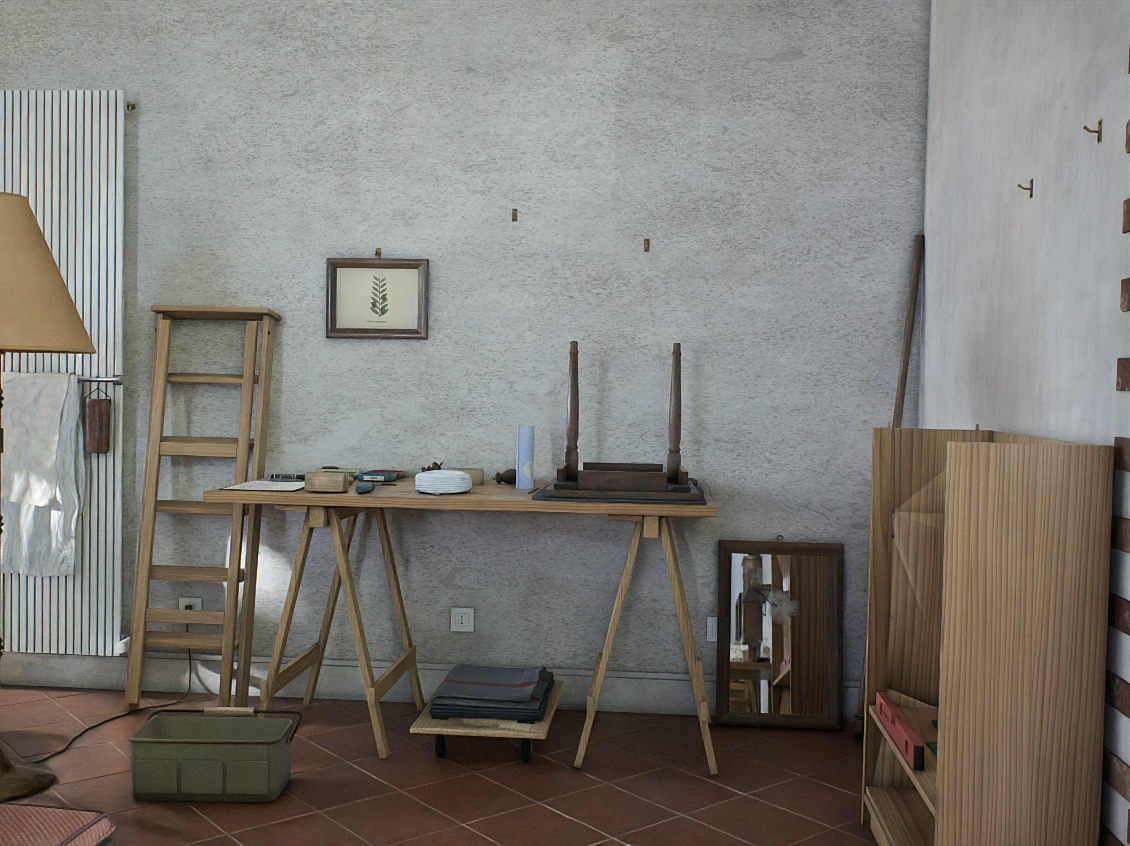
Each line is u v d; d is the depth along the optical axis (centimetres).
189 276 402.7
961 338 328.1
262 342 389.6
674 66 385.7
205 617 375.7
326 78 396.1
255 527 383.6
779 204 384.3
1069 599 211.3
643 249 388.7
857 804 309.8
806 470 386.6
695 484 375.3
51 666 410.6
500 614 397.3
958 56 339.1
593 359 391.5
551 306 392.1
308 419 400.8
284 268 399.7
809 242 383.9
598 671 329.7
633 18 386.3
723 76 384.4
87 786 311.5
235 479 380.6
